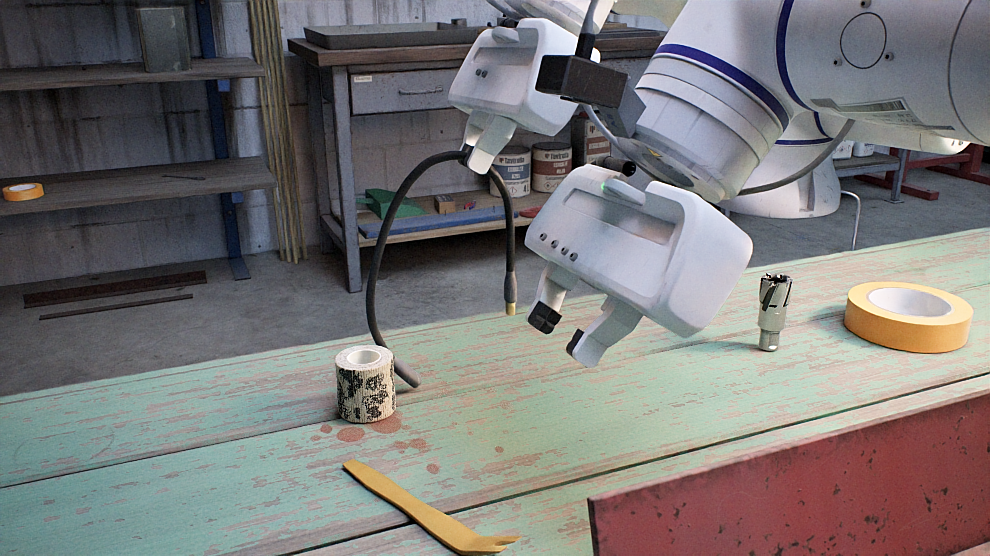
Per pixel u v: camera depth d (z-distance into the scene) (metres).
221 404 0.726
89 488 0.611
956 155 4.408
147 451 0.657
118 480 0.620
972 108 0.389
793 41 0.466
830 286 0.976
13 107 2.928
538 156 3.532
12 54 2.873
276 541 0.553
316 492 0.604
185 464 0.639
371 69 2.770
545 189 3.565
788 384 0.752
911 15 0.402
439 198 3.314
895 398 0.738
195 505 0.591
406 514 0.579
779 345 0.828
